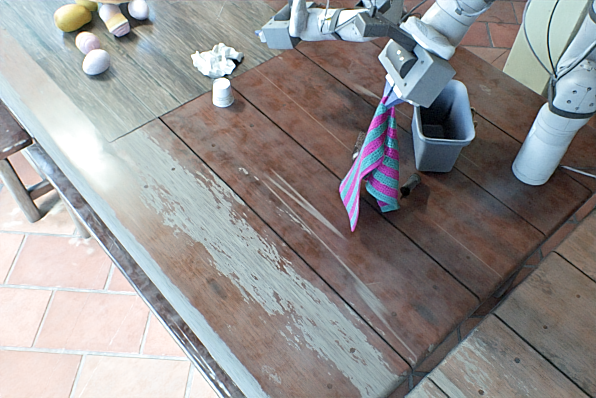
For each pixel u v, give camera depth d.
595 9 1.020
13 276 2.014
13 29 1.627
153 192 1.288
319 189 1.315
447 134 1.407
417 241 1.236
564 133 1.207
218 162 1.352
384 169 1.061
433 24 0.884
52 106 1.444
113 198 1.272
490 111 1.505
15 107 1.439
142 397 1.774
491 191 1.334
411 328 1.109
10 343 1.862
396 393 1.816
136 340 1.887
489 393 1.052
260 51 1.615
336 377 1.042
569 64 1.110
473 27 3.065
